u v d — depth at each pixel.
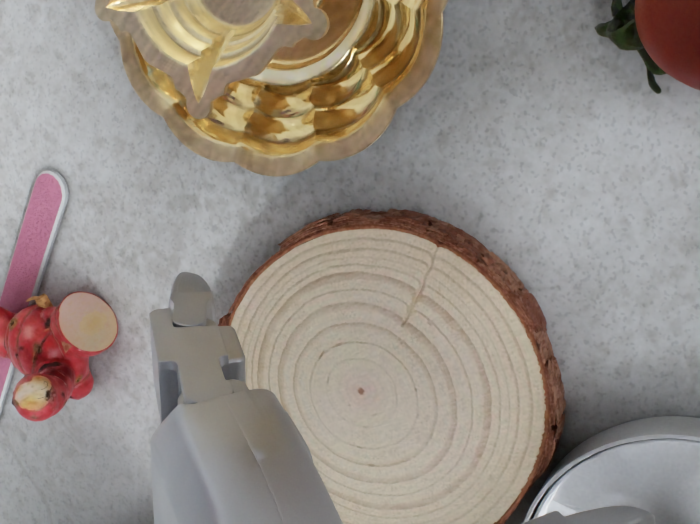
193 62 0.304
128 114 0.400
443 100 0.334
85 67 0.404
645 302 0.320
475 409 0.345
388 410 0.362
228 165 0.383
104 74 0.401
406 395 0.357
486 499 0.353
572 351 0.337
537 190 0.327
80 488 0.481
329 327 0.364
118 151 0.408
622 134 0.308
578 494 0.345
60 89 0.414
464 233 0.342
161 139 0.396
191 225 0.400
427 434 0.357
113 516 0.475
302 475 0.219
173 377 0.267
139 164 0.405
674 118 0.299
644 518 0.250
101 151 0.413
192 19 0.315
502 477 0.347
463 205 0.341
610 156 0.312
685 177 0.302
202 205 0.395
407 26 0.314
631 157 0.309
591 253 0.324
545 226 0.329
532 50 0.314
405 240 0.339
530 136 0.323
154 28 0.309
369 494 0.377
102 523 0.481
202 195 0.393
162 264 0.414
